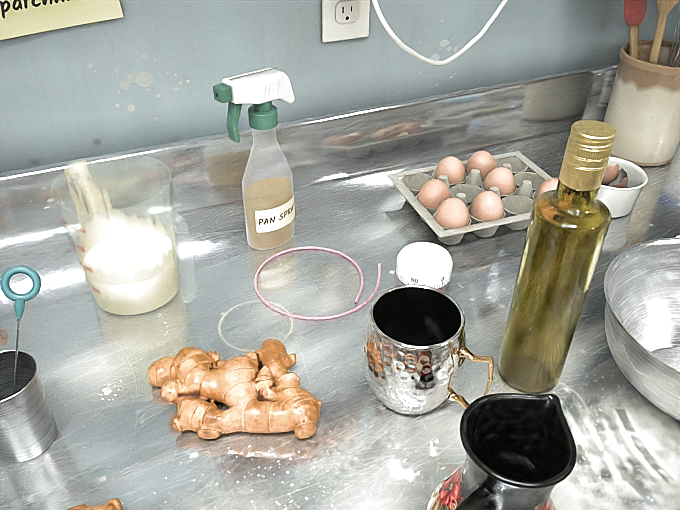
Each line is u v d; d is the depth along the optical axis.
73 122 0.781
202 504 0.516
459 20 0.927
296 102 0.892
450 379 0.549
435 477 0.537
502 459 0.454
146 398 0.604
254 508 0.513
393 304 0.592
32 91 0.742
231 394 0.568
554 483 0.365
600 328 0.687
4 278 0.522
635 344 0.534
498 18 0.953
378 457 0.553
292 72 0.864
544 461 0.417
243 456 0.553
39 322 0.688
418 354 0.526
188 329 0.681
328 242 0.813
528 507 0.391
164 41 0.772
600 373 0.634
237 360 0.596
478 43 0.964
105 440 0.565
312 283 0.745
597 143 0.461
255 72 0.688
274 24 0.817
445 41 0.938
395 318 0.604
